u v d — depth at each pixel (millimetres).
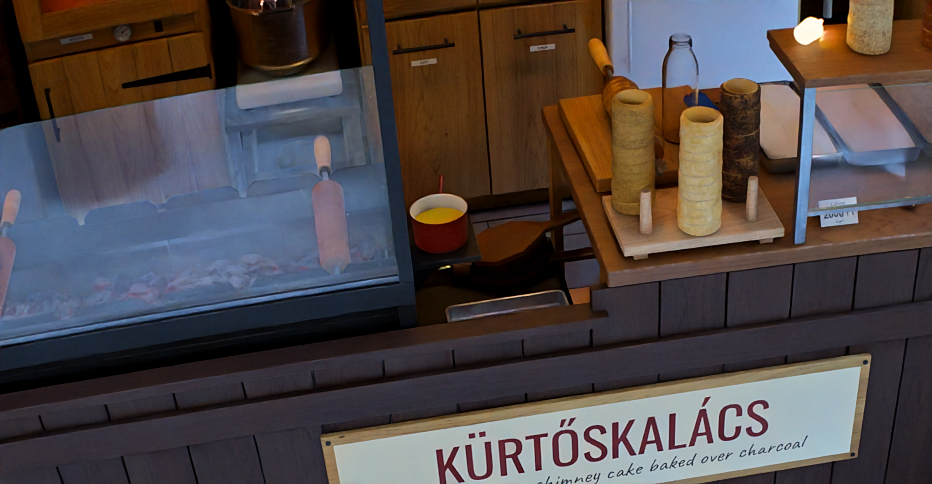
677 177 2483
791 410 2548
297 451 2426
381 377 2354
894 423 2642
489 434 2459
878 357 2519
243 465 2425
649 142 2273
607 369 2408
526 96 3848
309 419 2366
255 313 2272
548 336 2359
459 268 2690
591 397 2446
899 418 2634
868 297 2421
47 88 3558
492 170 3990
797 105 2635
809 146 2200
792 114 2603
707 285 2346
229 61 4061
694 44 3779
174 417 2310
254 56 3712
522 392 2409
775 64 3862
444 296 2681
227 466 2420
